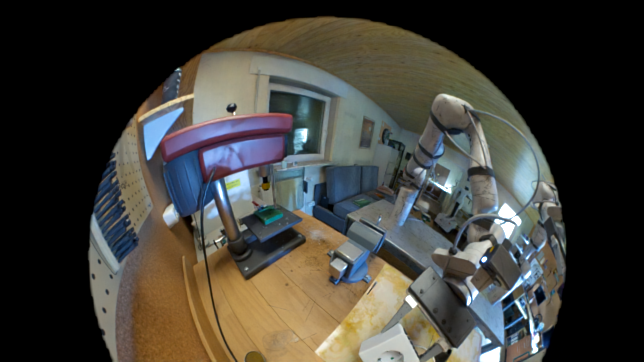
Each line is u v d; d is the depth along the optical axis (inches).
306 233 22.25
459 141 48.86
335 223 77.84
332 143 62.22
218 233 25.82
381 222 25.58
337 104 43.03
